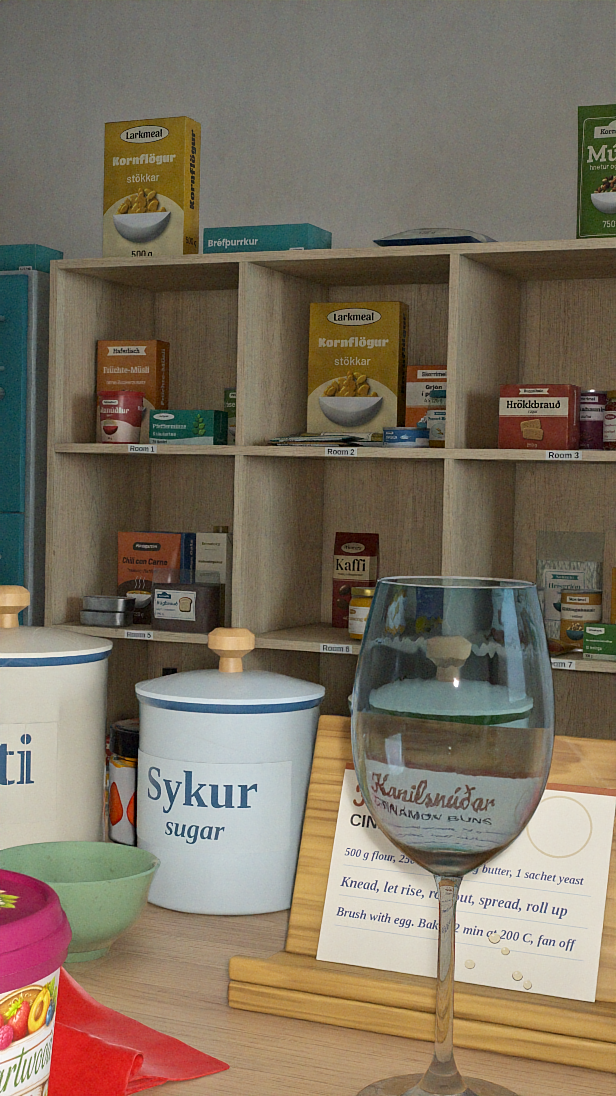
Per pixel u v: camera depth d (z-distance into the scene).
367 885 0.841
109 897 0.851
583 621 2.914
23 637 1.031
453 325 2.846
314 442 2.988
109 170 3.250
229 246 3.108
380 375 3.135
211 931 0.937
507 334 3.124
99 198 3.605
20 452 3.201
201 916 0.969
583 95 3.155
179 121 3.180
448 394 2.854
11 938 0.532
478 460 2.987
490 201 3.238
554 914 0.800
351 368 3.155
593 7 3.141
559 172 3.179
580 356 3.153
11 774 1.007
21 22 3.674
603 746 0.818
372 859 0.845
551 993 0.789
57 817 1.022
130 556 3.279
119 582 3.287
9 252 3.294
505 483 3.151
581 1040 0.730
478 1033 0.748
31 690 1.009
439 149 3.278
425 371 3.097
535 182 3.199
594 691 3.163
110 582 3.408
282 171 3.421
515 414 2.830
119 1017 0.780
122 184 3.237
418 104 3.293
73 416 3.248
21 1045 0.540
